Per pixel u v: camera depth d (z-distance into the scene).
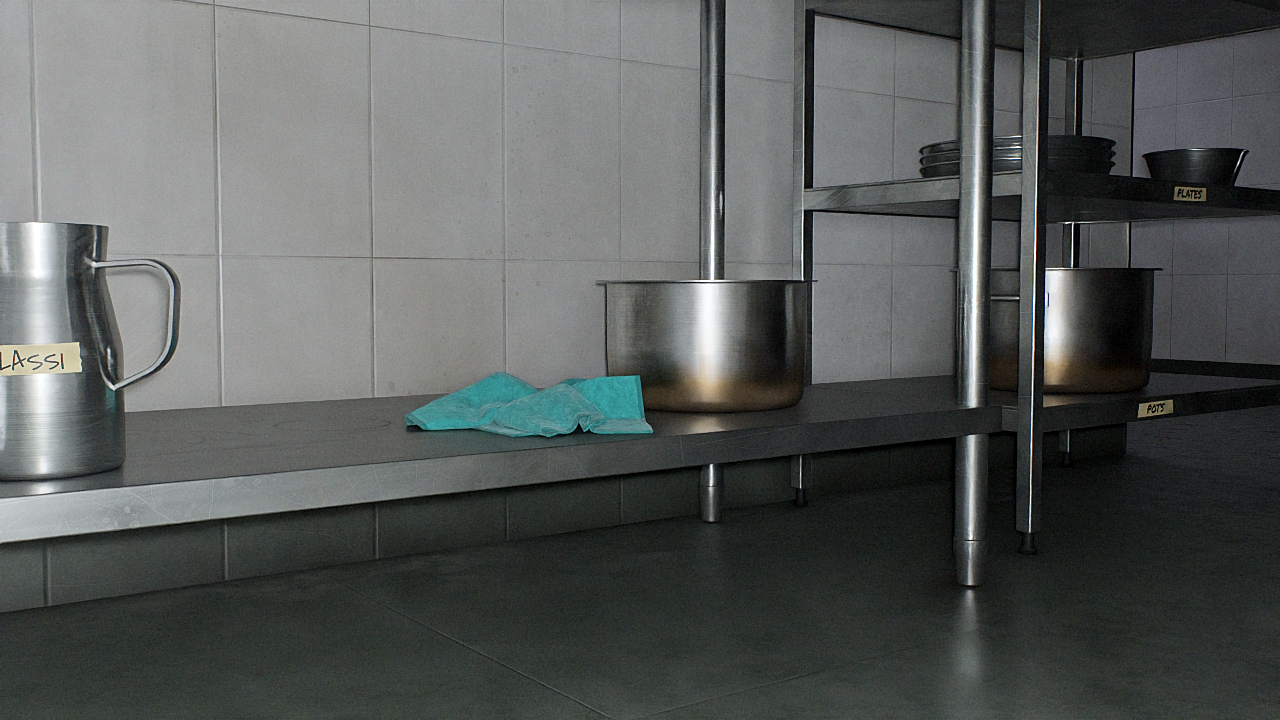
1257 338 4.098
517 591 1.452
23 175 1.351
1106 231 2.573
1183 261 4.299
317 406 1.450
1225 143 4.165
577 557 1.633
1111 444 2.619
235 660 1.185
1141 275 1.850
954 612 1.359
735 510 1.974
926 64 2.218
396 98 1.609
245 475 0.927
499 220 1.709
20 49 1.344
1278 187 4.026
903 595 1.433
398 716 1.031
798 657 1.195
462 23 1.661
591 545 1.708
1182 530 1.814
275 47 1.511
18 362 0.885
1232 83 4.138
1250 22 2.063
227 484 0.919
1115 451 2.629
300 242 1.541
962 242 1.452
